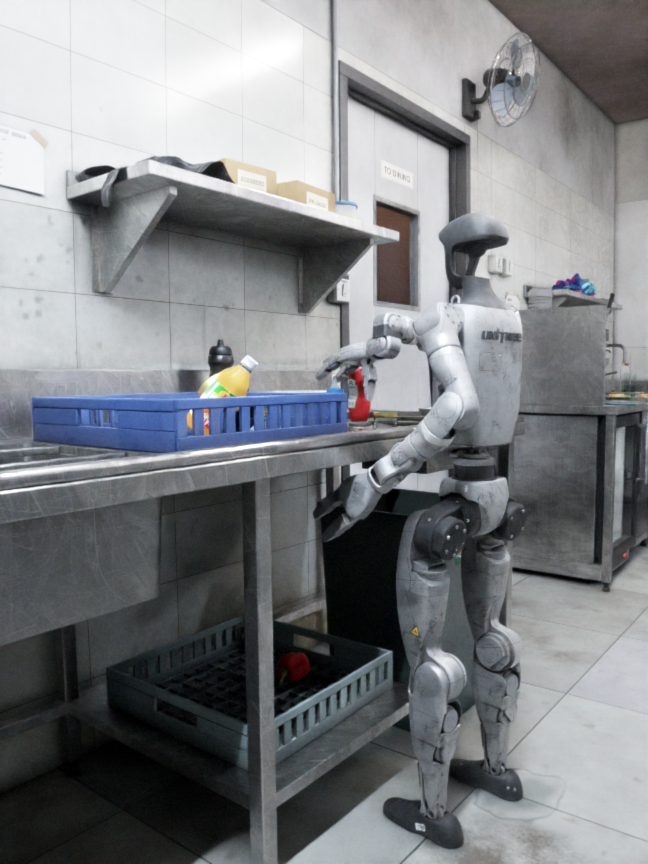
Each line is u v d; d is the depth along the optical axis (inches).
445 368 50.97
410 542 55.95
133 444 51.28
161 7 74.23
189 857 55.30
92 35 67.86
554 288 165.24
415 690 57.13
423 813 58.15
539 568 133.56
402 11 111.55
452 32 124.79
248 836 58.01
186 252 78.84
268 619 49.44
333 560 79.39
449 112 124.96
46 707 64.86
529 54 152.59
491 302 55.66
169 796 63.78
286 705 64.65
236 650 77.90
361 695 64.65
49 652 67.44
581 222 183.16
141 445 50.70
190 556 81.35
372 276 113.44
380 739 74.09
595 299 163.83
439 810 57.56
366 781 66.17
